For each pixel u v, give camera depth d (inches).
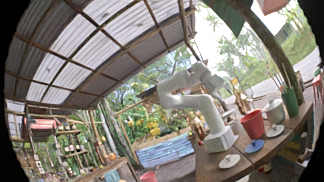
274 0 40.51
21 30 14.23
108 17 42.80
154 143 139.62
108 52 62.09
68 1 24.12
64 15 28.61
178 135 133.68
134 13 47.93
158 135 148.70
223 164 13.32
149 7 47.28
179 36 82.60
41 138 114.23
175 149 130.42
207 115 21.78
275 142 10.02
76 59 51.42
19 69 23.76
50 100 60.98
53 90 56.50
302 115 8.66
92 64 61.68
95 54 57.31
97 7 35.17
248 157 11.66
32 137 33.74
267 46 15.22
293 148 13.45
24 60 26.30
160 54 85.82
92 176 42.64
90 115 93.02
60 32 33.07
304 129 8.78
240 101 25.91
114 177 52.58
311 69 68.30
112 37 52.61
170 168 108.15
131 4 39.54
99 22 41.90
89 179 39.90
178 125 142.24
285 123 11.61
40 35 26.38
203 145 27.61
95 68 66.79
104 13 39.86
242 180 23.84
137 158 141.81
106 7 37.60
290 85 11.68
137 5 44.60
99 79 78.94
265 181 16.72
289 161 14.44
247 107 25.19
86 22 38.37
